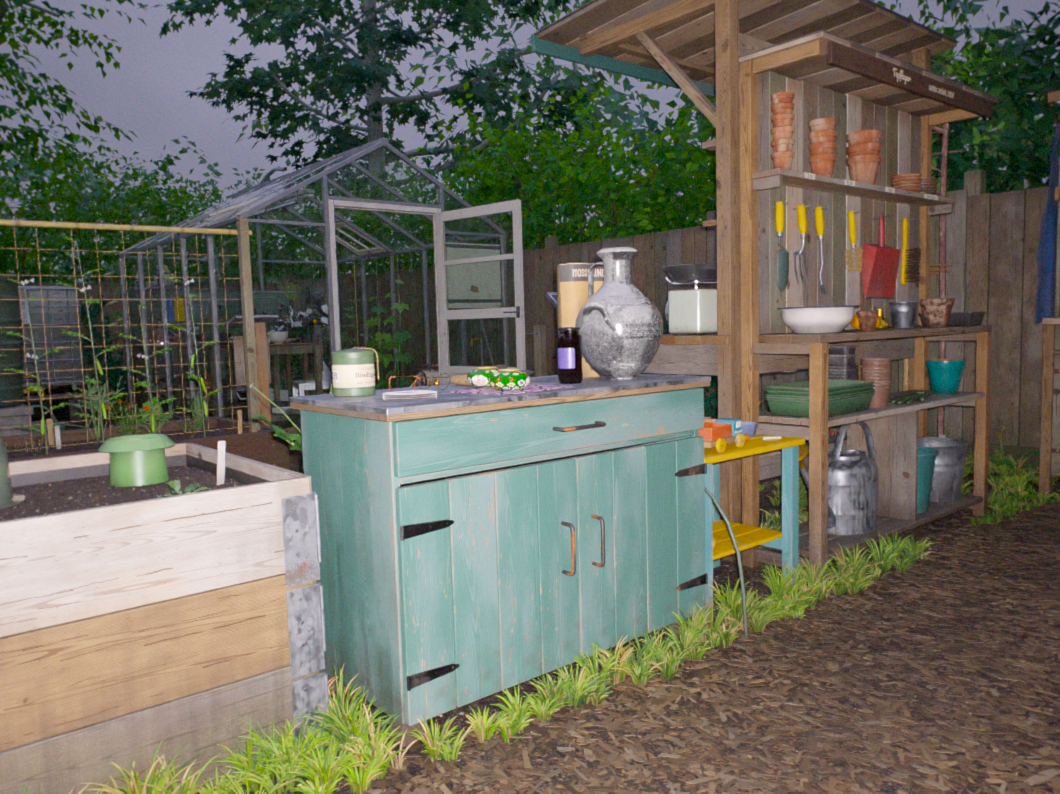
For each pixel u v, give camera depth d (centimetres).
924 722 181.3
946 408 481.6
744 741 174.7
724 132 292.0
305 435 199.4
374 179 743.0
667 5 320.3
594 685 196.3
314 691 176.9
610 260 224.0
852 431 337.8
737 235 296.4
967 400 345.1
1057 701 189.0
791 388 287.1
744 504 297.0
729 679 205.3
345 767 159.2
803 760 166.7
